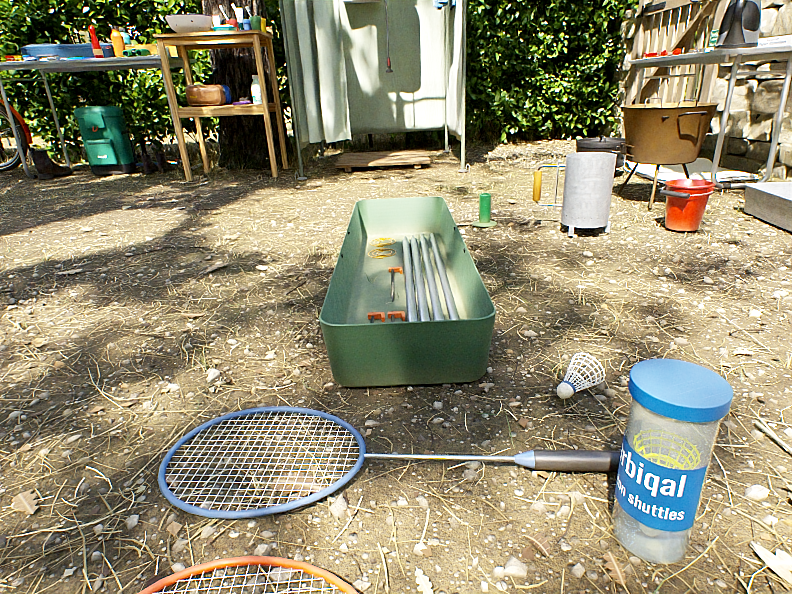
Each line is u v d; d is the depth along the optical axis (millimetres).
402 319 1098
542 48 3879
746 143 2545
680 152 1843
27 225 2169
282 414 821
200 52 3870
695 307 1124
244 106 2925
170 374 958
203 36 2772
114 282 1454
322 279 1402
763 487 621
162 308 1251
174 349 1052
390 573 547
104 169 3433
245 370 960
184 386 916
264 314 1182
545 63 4285
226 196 2590
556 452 660
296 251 1656
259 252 1665
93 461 736
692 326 1042
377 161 3192
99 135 3348
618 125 3977
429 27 3514
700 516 588
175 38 2775
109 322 1187
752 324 1037
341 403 843
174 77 3991
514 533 587
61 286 1444
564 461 652
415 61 3600
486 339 834
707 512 602
